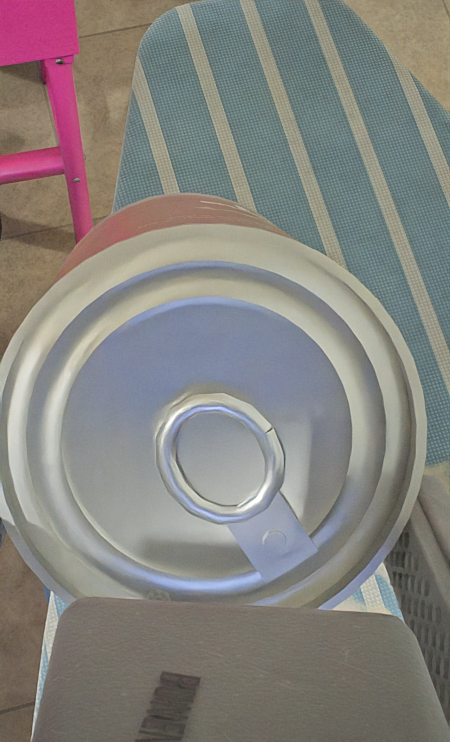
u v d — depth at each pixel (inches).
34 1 37.83
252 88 18.94
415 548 7.16
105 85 60.89
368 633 3.55
